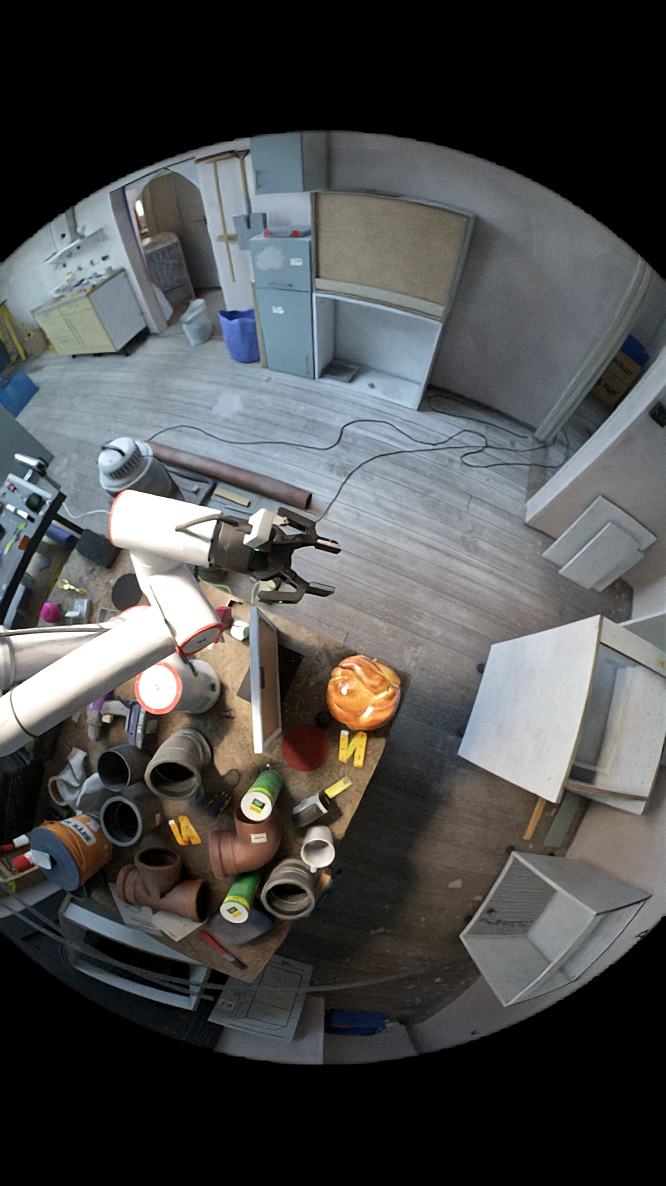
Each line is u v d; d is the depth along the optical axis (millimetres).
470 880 1257
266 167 557
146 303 2007
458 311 1437
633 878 638
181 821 709
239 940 567
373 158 503
